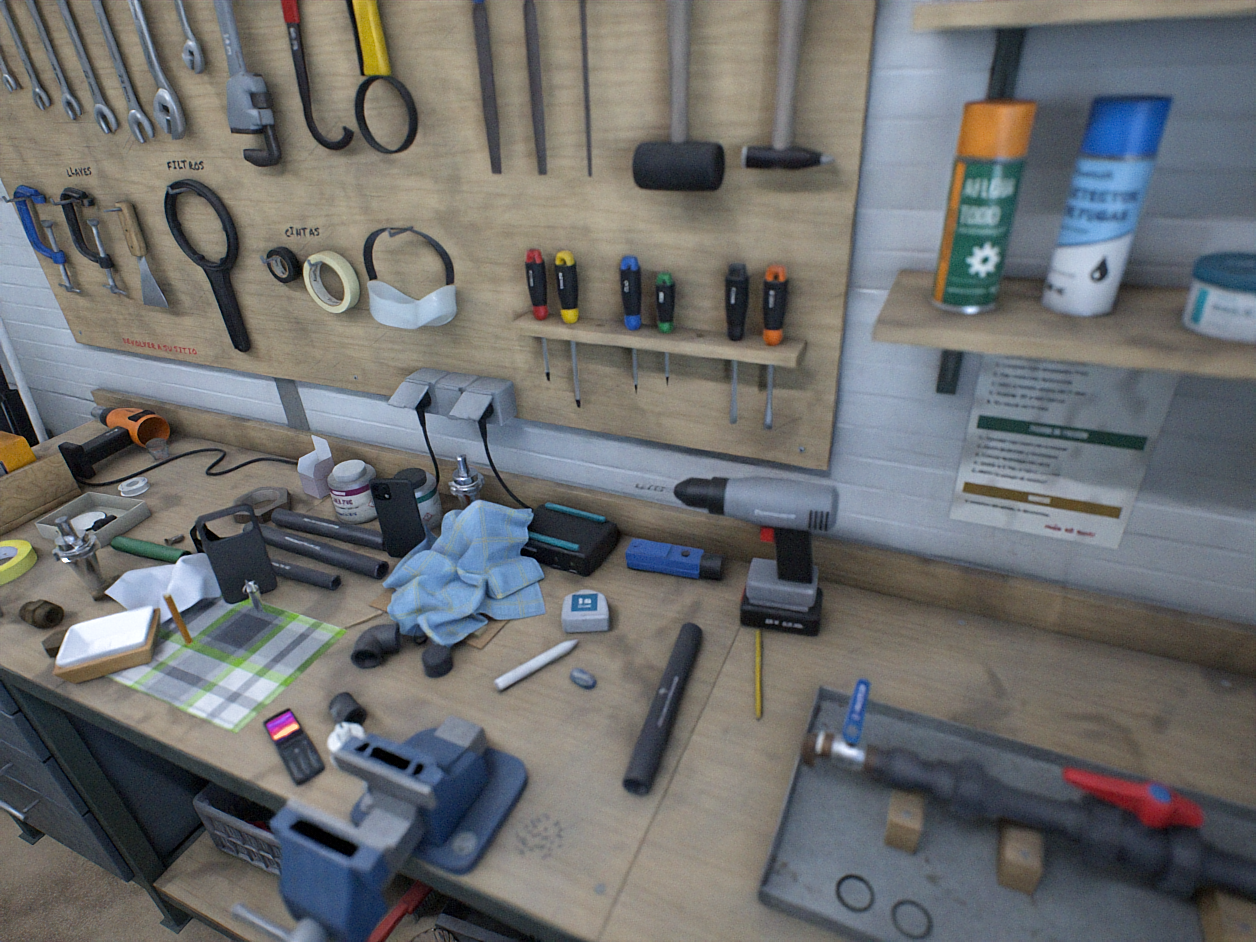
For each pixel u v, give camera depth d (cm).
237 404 164.8
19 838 185.5
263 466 160.0
